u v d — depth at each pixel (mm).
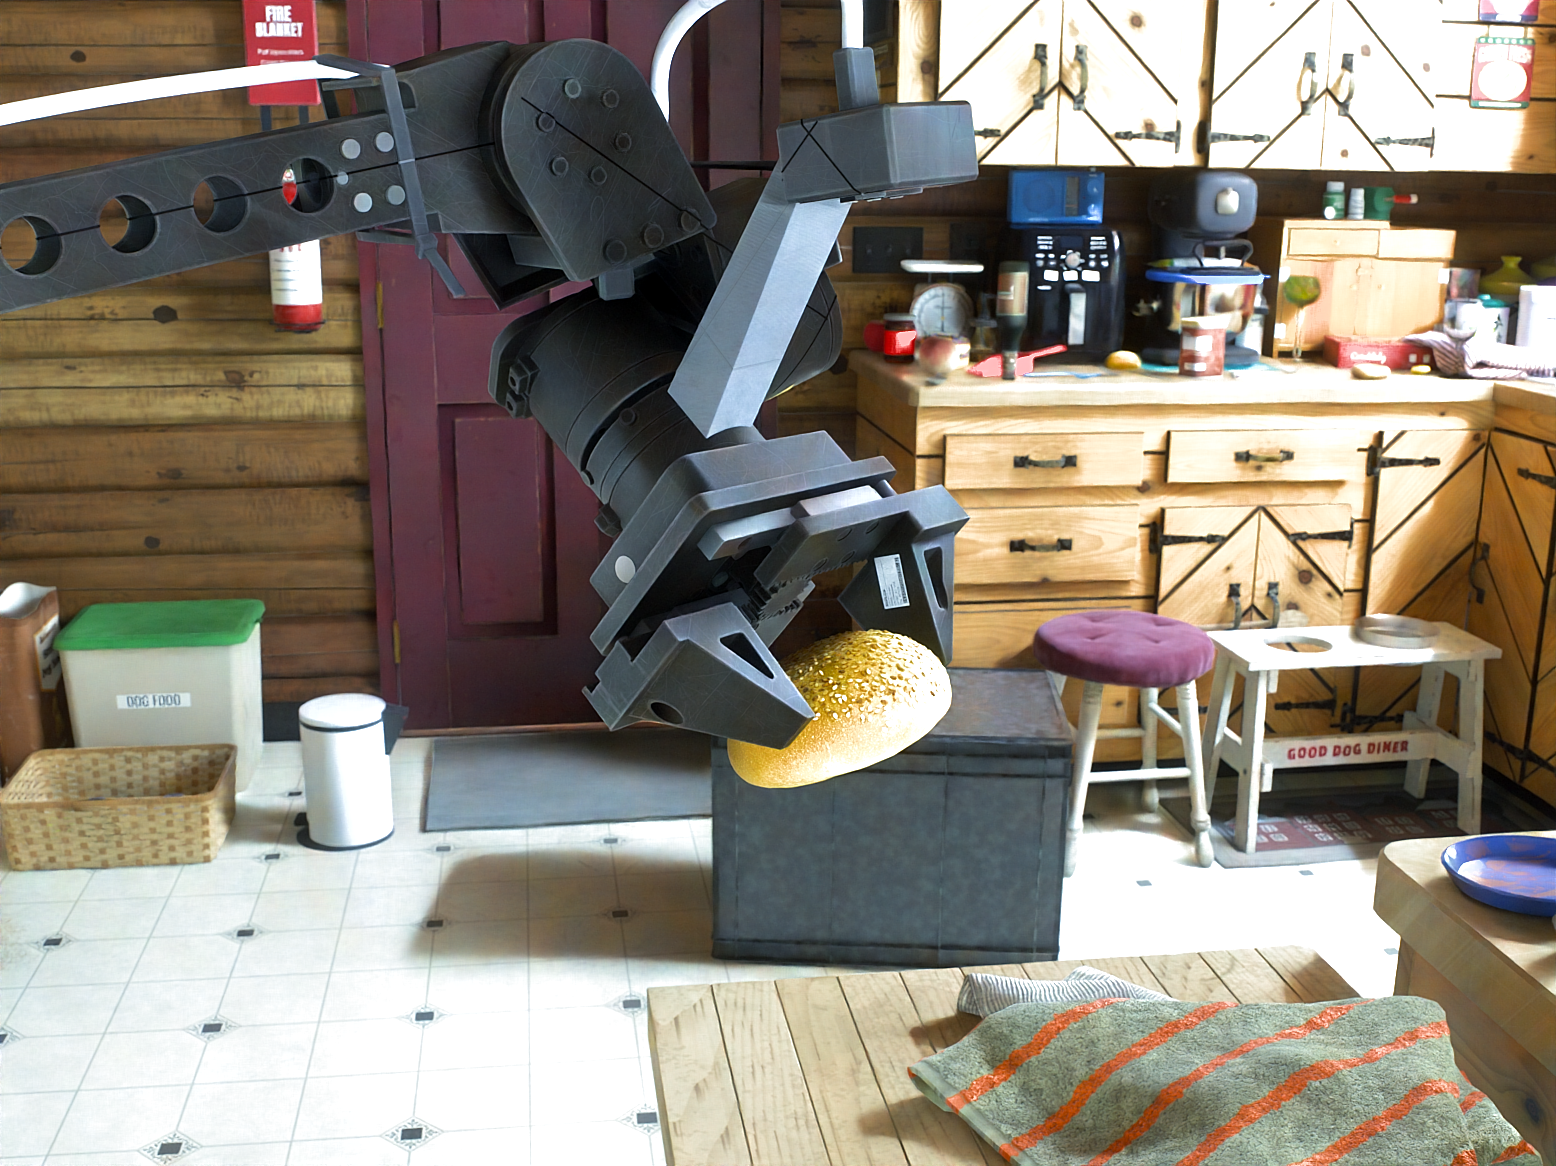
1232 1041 845
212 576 3729
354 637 3813
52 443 3603
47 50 3395
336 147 482
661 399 539
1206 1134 781
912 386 3218
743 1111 858
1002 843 2717
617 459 539
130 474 3644
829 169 462
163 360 3601
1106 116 3369
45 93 3420
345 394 3669
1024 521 3307
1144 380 3320
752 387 533
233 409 3641
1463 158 3525
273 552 3749
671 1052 915
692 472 507
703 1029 940
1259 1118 780
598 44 507
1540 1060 867
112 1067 2451
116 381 3587
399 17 3469
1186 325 3340
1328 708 3509
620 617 517
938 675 526
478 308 3663
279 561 3745
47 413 3584
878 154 450
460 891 3069
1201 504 3374
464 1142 2278
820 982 995
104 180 446
